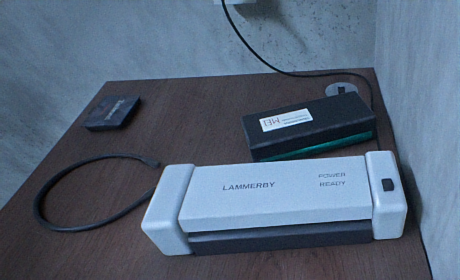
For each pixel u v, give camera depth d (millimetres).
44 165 597
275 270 450
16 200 541
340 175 460
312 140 577
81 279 445
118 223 507
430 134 410
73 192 551
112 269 454
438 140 381
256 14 724
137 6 695
